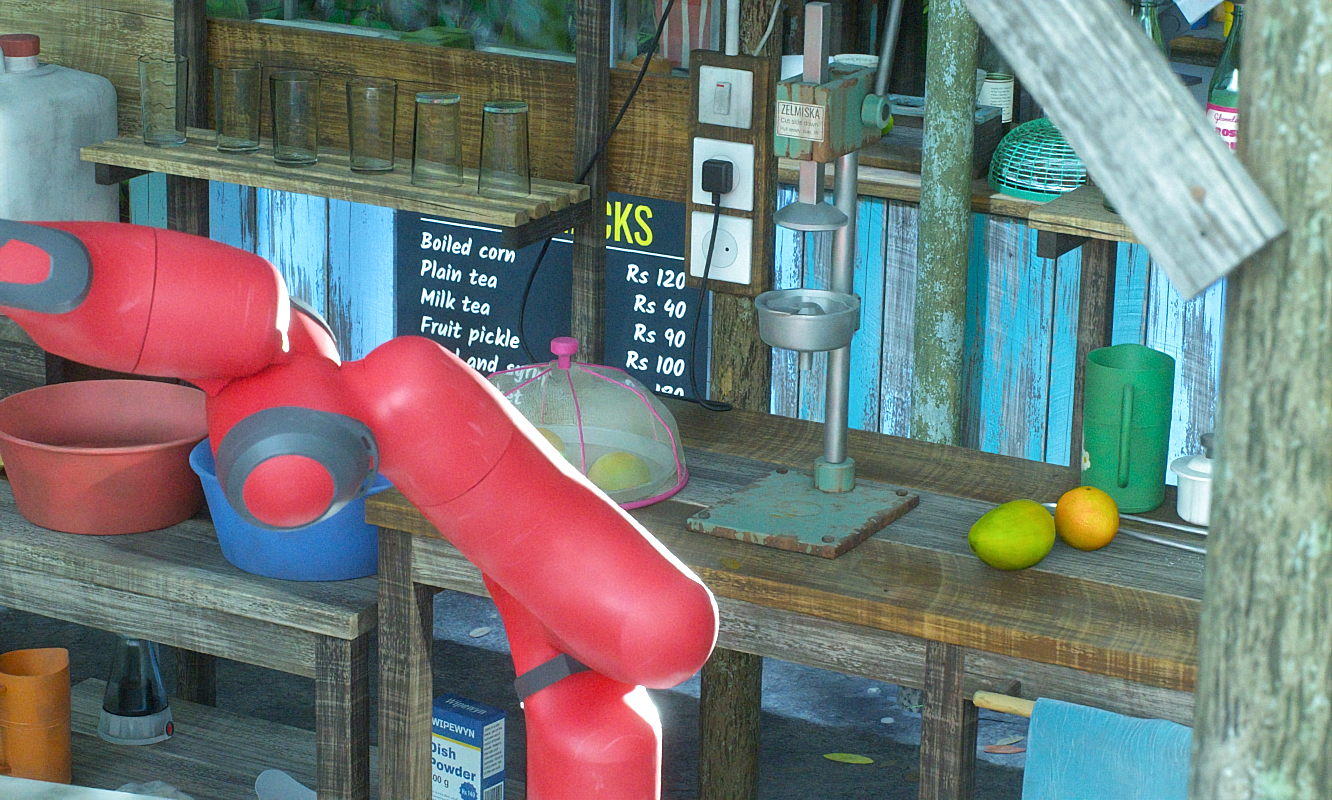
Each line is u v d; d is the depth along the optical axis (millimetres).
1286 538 1408
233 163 4525
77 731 4861
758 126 4321
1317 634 1417
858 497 4035
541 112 4527
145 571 4226
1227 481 1423
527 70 4522
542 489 2708
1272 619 1419
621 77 4457
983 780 5458
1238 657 1432
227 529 4216
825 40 3831
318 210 6189
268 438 2568
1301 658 1421
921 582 3805
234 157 4541
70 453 4276
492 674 5852
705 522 3937
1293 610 1415
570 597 2729
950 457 4244
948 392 5557
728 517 3954
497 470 2679
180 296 2542
